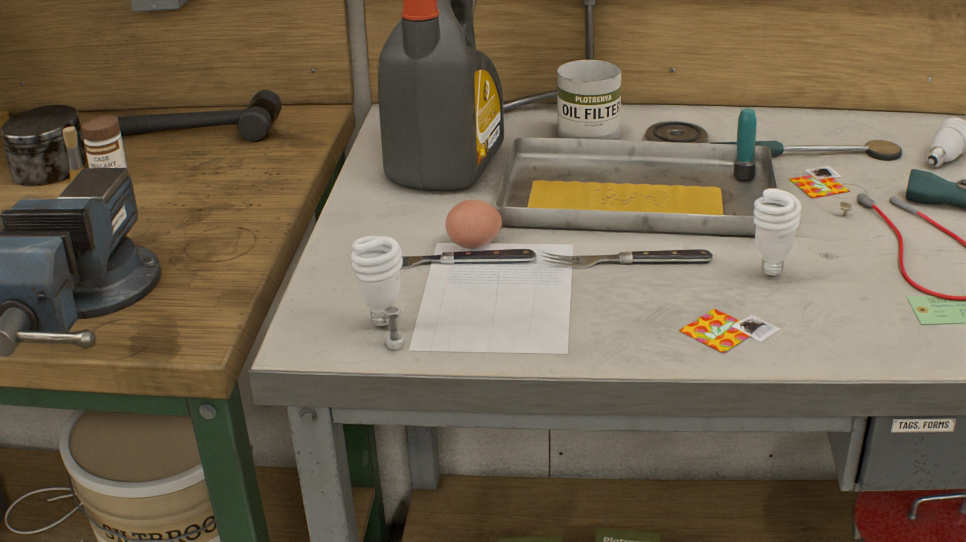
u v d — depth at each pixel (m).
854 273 1.329
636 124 1.731
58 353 1.235
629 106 1.794
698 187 1.524
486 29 1.757
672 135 1.669
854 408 1.158
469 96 1.477
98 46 1.819
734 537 2.021
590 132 1.641
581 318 1.266
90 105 1.876
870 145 1.626
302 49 1.798
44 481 2.201
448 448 2.208
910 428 1.196
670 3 1.709
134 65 1.833
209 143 1.730
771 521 2.051
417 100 1.474
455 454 2.214
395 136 1.517
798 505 2.084
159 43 1.810
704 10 1.709
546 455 2.196
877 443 1.211
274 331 1.264
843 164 1.593
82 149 1.671
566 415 1.253
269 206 1.532
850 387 1.145
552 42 1.759
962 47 1.692
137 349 1.239
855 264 1.348
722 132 1.698
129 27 1.798
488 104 1.560
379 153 1.668
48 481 2.201
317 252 1.417
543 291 1.317
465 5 1.569
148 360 1.220
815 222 1.443
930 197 1.463
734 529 2.039
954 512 1.660
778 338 1.217
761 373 1.163
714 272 1.343
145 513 1.659
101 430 1.753
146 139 1.759
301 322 1.278
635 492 2.143
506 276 1.349
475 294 1.317
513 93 1.808
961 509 1.661
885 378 1.145
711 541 2.015
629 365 1.185
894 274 1.324
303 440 1.298
